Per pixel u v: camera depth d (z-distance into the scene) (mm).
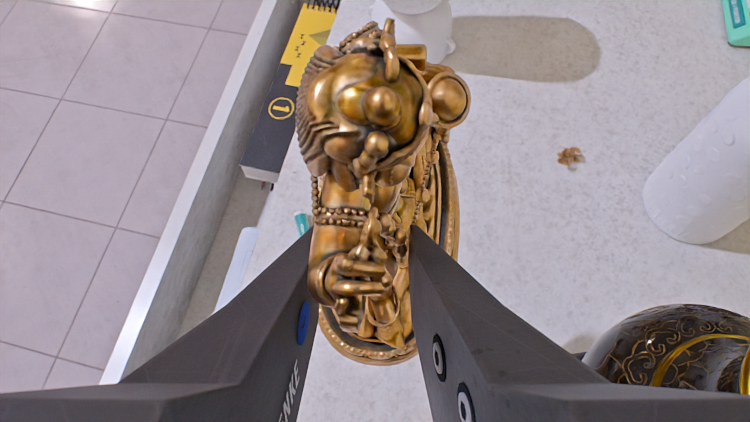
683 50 514
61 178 1372
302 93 78
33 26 1590
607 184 461
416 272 111
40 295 1246
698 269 427
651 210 440
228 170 564
